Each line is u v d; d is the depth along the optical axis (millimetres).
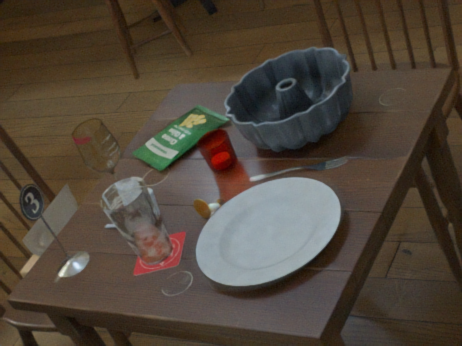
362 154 1723
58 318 1831
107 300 1675
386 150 1704
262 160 1834
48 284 1785
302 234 1599
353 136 1779
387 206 1593
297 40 3749
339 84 1750
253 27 3993
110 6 3869
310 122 1736
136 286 1675
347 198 1639
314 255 1520
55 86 4305
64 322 1831
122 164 2030
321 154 1773
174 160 1944
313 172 1737
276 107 1949
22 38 4946
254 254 1606
